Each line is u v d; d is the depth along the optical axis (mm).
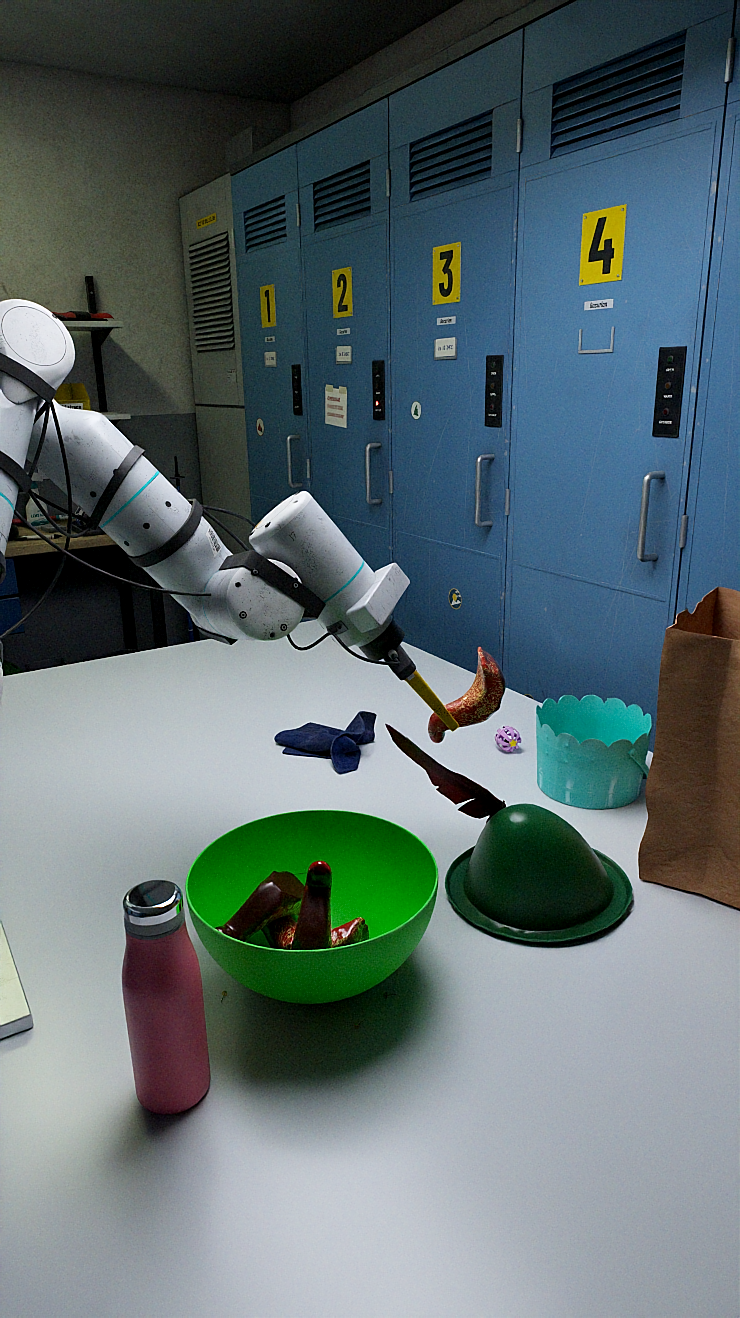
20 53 2940
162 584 1106
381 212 2227
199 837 1275
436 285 2086
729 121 1380
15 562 3456
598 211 1632
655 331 1573
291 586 1028
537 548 1949
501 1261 658
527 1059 850
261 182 2749
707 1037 873
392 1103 803
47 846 1260
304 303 2653
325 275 2518
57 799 1401
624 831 1265
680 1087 813
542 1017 905
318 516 1046
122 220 3337
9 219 3136
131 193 3329
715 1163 735
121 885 1158
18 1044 884
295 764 1507
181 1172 738
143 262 3417
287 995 853
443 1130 773
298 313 2696
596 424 1733
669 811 1098
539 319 1816
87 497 1037
